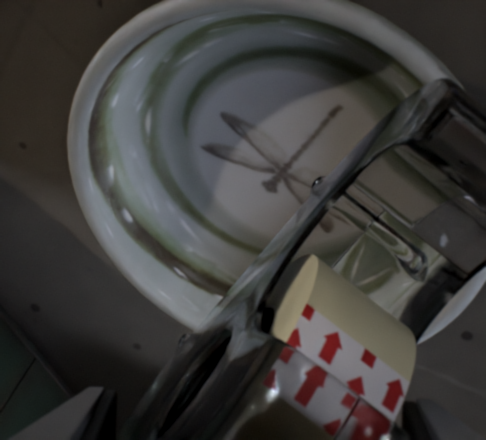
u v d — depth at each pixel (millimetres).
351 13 222
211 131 266
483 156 158
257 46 248
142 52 247
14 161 300
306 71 249
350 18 223
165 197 278
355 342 167
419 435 160
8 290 328
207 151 269
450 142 158
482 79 248
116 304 319
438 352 295
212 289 283
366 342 168
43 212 307
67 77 280
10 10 273
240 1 227
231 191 274
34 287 325
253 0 226
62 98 284
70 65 277
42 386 331
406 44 223
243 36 246
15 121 292
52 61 278
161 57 252
